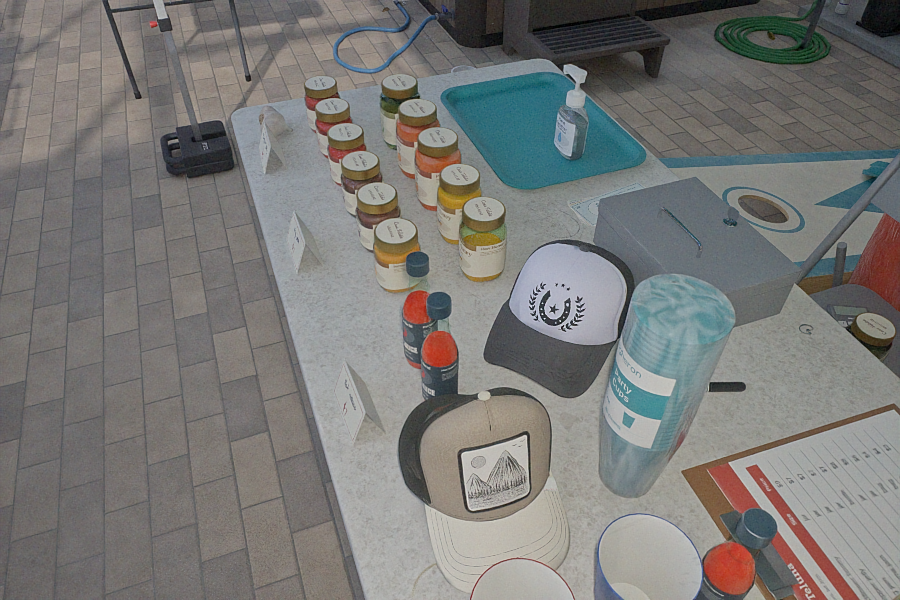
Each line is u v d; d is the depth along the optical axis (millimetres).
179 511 1571
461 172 1055
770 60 3272
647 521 639
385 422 856
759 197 2047
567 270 889
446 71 3214
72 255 2235
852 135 2791
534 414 693
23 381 1850
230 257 2229
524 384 901
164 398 1808
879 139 2768
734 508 767
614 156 1302
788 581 700
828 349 946
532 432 693
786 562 721
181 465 1660
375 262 1004
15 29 3563
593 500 778
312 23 3626
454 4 3328
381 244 966
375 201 1033
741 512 763
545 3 3018
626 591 699
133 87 2976
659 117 2899
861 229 1994
